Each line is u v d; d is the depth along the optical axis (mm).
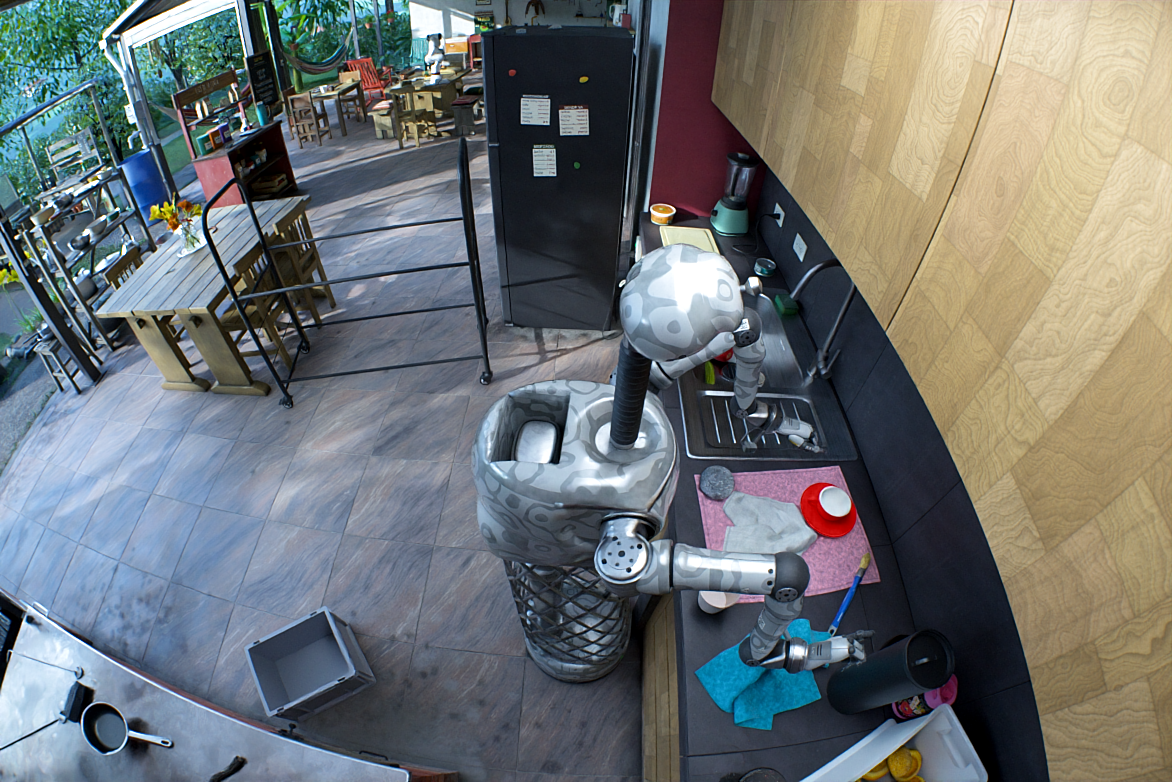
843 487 1160
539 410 824
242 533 1873
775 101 1114
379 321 3003
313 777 751
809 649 662
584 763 1341
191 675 1352
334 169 5154
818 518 1085
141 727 705
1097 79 224
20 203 4170
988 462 438
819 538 1055
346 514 2010
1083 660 237
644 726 1364
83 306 2380
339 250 3682
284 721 1319
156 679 1172
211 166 3490
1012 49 327
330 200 4455
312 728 1323
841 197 814
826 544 1042
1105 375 274
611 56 1779
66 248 4321
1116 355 261
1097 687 208
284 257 2782
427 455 2275
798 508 1118
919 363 592
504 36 1717
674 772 891
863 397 1251
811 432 934
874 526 1076
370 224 4009
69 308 2414
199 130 8361
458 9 9619
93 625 1358
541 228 2435
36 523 1629
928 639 611
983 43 371
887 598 934
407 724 1396
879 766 611
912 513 969
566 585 1650
